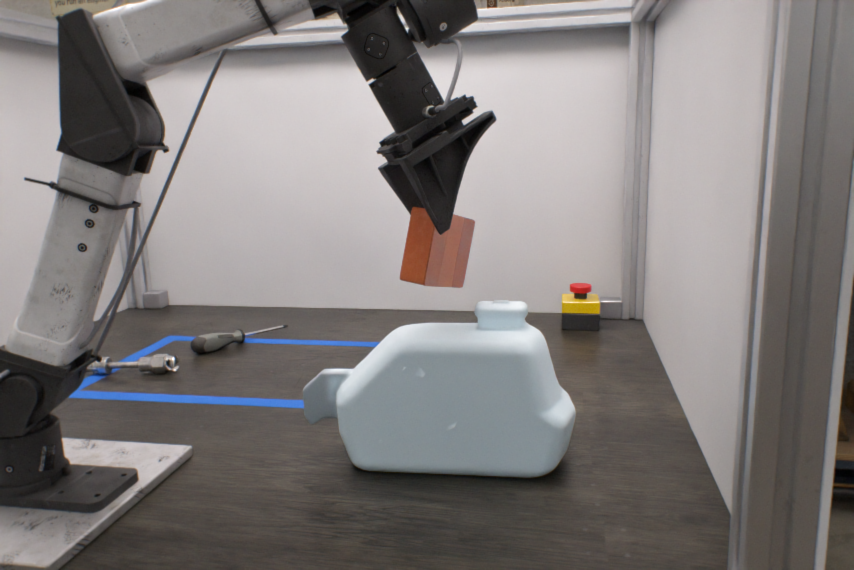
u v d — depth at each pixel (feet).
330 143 4.516
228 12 1.942
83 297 2.068
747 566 1.397
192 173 4.758
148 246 4.946
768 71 1.277
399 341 2.259
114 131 1.909
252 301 4.873
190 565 1.866
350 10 2.065
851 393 7.445
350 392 2.297
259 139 4.608
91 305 2.120
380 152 2.152
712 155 2.330
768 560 1.386
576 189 4.262
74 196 1.976
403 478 2.310
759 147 1.322
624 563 1.819
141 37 1.921
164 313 4.758
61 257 2.031
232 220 4.772
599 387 3.102
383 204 4.531
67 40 1.850
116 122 1.905
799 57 1.187
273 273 4.795
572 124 4.186
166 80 4.652
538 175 4.290
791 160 1.224
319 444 2.593
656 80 3.762
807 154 1.243
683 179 2.878
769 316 1.287
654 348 3.651
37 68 4.081
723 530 1.959
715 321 2.251
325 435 2.671
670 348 3.159
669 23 3.333
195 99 4.639
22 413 2.057
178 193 4.811
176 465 2.420
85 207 2.003
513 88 4.211
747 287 1.392
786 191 1.236
